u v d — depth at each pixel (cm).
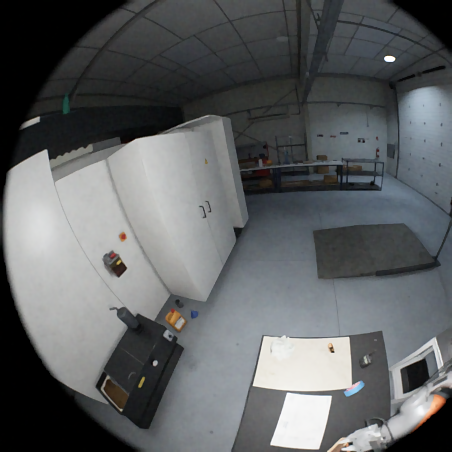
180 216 147.4
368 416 24.1
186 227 156.2
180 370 111.9
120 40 91.4
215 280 207.6
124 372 68.4
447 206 247.7
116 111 106.2
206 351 134.6
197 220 175.7
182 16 108.9
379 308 141.3
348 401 35.7
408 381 45.2
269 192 532.8
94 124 84.8
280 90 559.3
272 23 180.3
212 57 306.8
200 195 182.0
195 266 167.2
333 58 324.5
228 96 606.9
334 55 304.2
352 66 351.2
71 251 72.0
